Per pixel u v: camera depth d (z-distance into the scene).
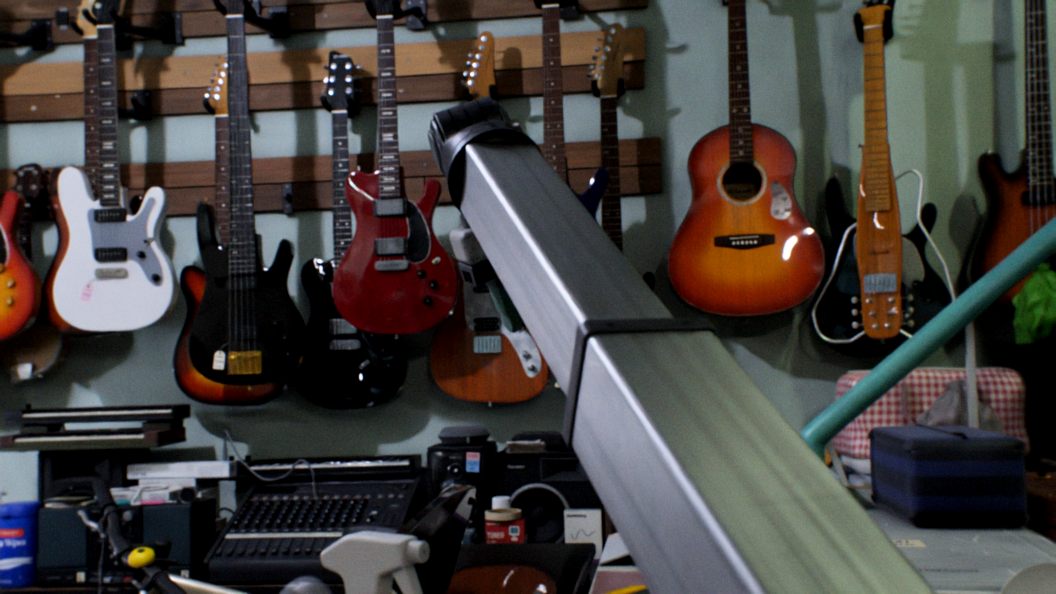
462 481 3.090
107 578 2.950
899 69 3.204
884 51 3.211
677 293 3.048
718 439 0.612
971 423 2.382
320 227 3.419
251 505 3.156
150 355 3.480
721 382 0.669
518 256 0.880
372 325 3.071
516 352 3.175
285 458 3.359
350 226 3.259
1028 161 3.017
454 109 1.129
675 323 0.727
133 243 3.162
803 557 0.530
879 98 2.970
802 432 2.424
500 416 3.330
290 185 3.410
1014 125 3.160
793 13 3.247
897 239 2.950
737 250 3.036
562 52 3.313
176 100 3.469
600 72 3.185
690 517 0.568
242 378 3.091
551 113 3.002
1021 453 1.641
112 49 3.181
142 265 3.156
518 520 2.912
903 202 3.193
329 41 3.430
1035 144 3.016
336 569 0.838
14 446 3.157
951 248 3.173
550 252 0.835
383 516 3.045
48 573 2.981
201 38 3.484
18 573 2.989
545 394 3.313
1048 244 2.354
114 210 3.162
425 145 3.382
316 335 3.277
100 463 3.213
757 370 3.233
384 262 3.051
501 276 0.928
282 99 3.424
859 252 2.979
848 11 3.227
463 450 3.088
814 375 3.212
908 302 3.030
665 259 3.277
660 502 0.603
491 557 2.066
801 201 3.230
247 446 3.431
